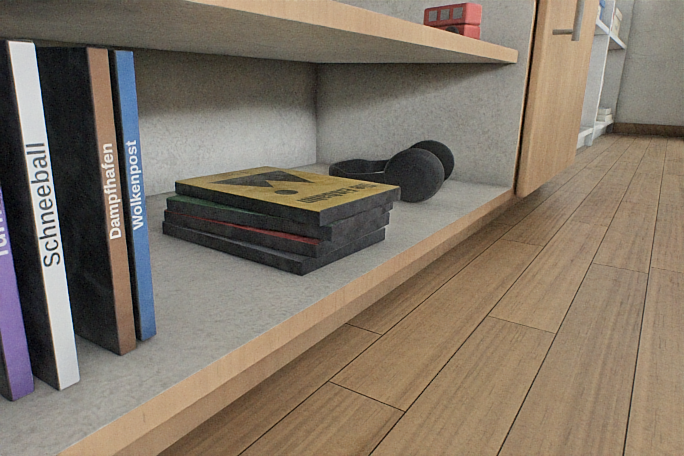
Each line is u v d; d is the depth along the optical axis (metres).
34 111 0.222
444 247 0.719
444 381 0.411
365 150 0.945
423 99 0.860
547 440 0.345
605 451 0.336
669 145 2.292
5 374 0.241
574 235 0.833
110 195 0.266
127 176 0.278
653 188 1.258
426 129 0.869
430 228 0.567
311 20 0.331
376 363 0.434
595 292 0.600
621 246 0.780
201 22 0.339
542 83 0.780
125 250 0.279
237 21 0.328
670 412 0.378
